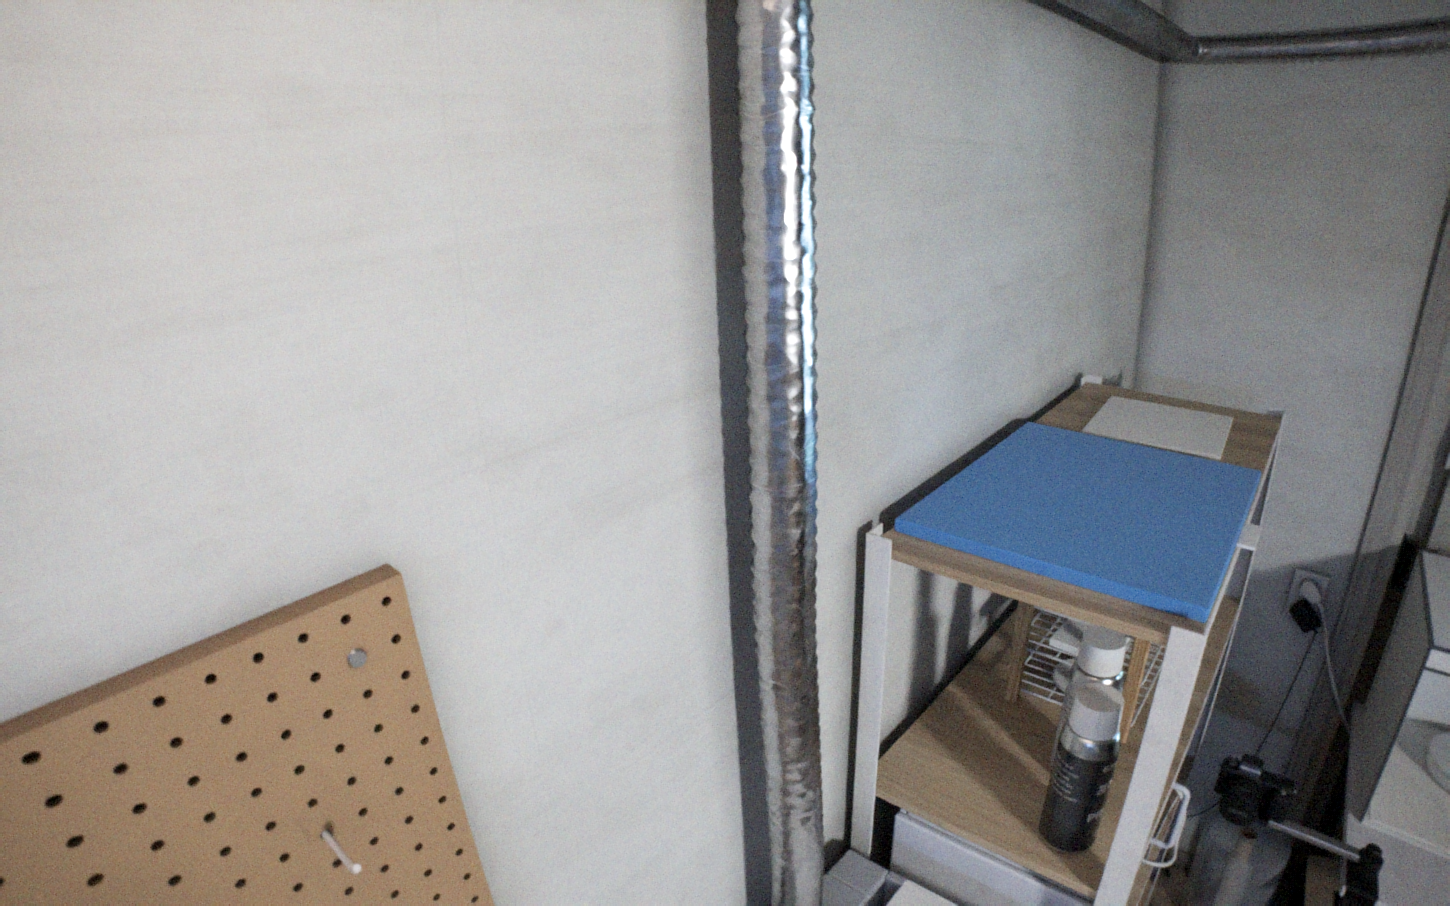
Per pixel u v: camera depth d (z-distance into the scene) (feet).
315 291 1.194
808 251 1.774
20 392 0.899
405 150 1.259
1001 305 3.349
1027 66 3.139
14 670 0.946
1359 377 4.658
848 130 2.229
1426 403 4.418
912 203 2.591
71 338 0.932
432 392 1.403
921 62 2.470
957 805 2.913
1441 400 4.376
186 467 1.083
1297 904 5.505
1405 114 4.112
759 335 1.835
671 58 1.667
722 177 1.872
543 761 1.796
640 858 2.166
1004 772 3.063
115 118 0.919
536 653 1.720
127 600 1.043
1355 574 4.936
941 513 2.774
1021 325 3.583
